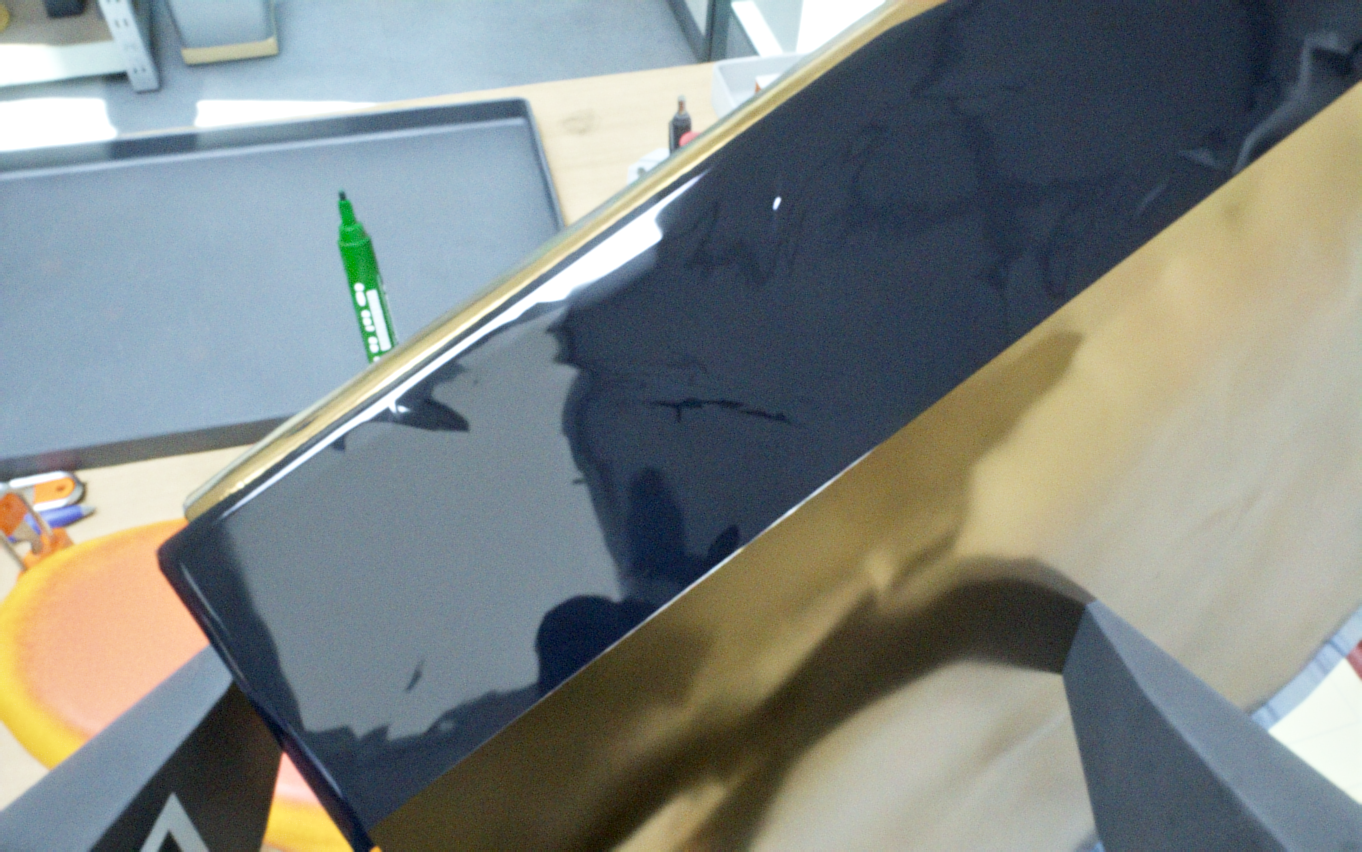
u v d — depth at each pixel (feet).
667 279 0.297
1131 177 0.304
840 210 0.301
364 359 1.910
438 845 0.278
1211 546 0.384
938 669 0.313
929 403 0.295
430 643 0.284
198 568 0.285
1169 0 0.311
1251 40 0.310
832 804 0.319
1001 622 0.320
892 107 0.304
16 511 1.450
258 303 1.979
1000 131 0.305
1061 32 0.309
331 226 2.113
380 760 0.280
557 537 0.288
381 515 0.287
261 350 1.911
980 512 0.296
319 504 0.287
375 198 2.169
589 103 2.411
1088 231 0.302
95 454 1.721
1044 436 0.299
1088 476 0.308
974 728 0.352
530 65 7.828
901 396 0.295
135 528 1.405
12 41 7.026
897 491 0.292
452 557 0.287
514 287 0.300
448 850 0.278
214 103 7.376
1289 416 0.363
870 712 0.304
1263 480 0.380
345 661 0.283
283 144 2.249
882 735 0.314
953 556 0.297
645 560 0.288
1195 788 0.286
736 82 2.409
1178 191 0.304
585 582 0.287
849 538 0.290
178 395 1.841
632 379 0.293
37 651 1.289
